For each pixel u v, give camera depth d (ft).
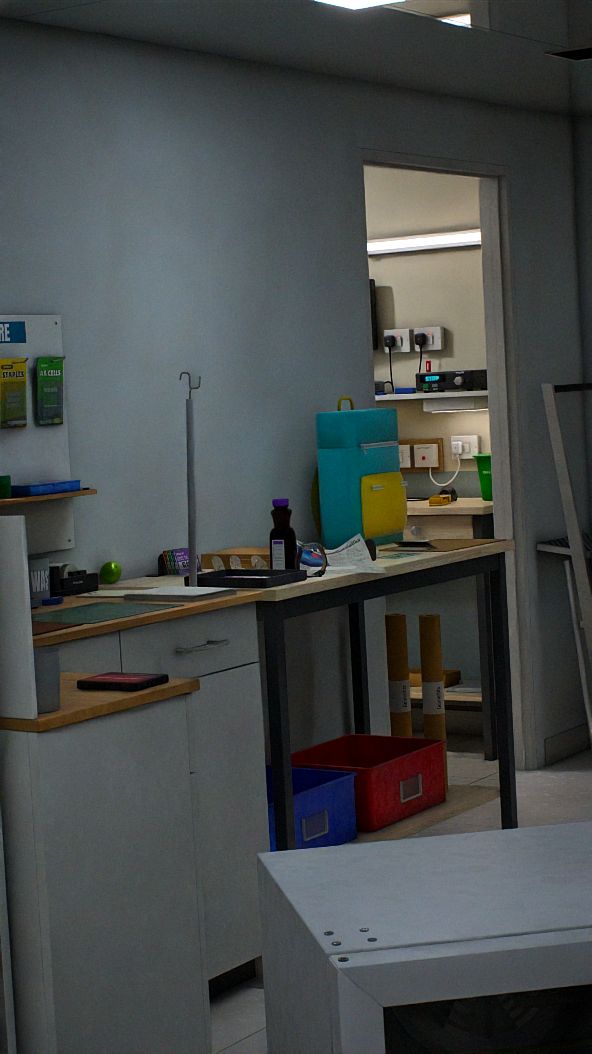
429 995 5.816
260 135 17.903
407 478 24.818
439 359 24.409
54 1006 9.617
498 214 21.840
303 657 18.439
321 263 18.722
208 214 17.246
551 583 22.644
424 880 6.696
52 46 15.559
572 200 23.136
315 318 18.633
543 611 22.476
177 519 16.861
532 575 22.257
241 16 15.611
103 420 16.055
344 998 5.771
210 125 17.276
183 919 10.469
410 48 17.593
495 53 18.130
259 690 14.822
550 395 21.995
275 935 6.884
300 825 15.882
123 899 10.057
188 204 17.009
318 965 6.065
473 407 23.289
